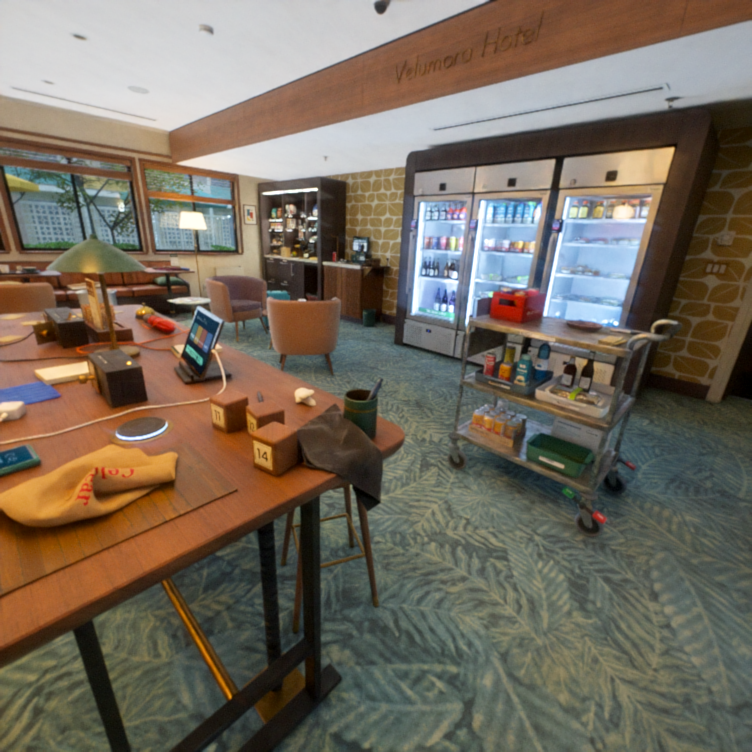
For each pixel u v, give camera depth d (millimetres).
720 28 1748
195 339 1138
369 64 3057
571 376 2053
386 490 2087
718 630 1398
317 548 925
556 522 1907
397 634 1329
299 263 6747
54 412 868
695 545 1801
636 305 3070
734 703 1172
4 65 3708
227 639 1285
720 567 1681
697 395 3632
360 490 770
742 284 3268
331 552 1660
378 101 3073
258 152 4925
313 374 3779
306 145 4414
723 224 3270
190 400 963
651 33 1873
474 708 1128
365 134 3824
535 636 1345
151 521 556
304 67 3430
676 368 3713
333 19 2650
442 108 2972
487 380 2091
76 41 3150
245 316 4858
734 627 1412
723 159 3186
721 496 2176
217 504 601
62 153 5114
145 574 477
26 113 4777
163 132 5840
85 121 5188
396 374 3892
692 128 2626
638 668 1258
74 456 708
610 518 1954
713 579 1617
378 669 1218
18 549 497
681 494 2177
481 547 1727
